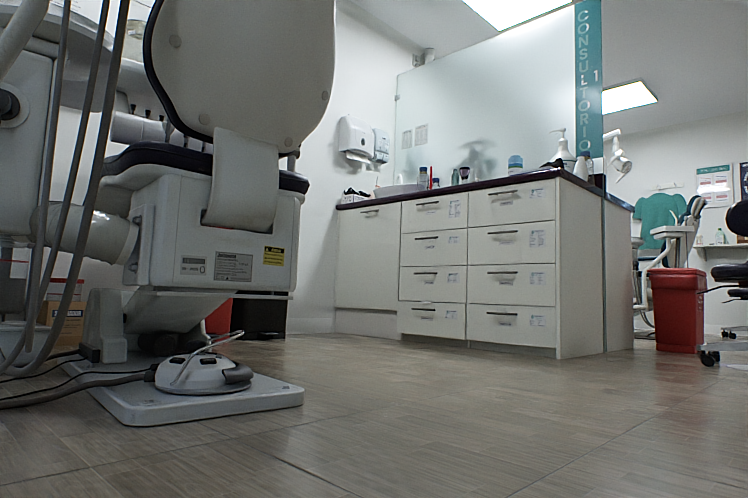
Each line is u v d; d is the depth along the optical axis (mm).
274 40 1155
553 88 3048
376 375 1582
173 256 1094
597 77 2858
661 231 4066
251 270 1217
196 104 1122
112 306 1486
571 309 2377
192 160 1144
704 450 874
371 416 1032
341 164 3547
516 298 2440
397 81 4038
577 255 2467
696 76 4560
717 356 2392
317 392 1267
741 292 4484
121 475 654
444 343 2770
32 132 1096
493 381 1551
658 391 1480
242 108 1170
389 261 3084
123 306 1655
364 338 3004
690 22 3707
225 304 2499
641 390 1487
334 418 1003
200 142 1832
